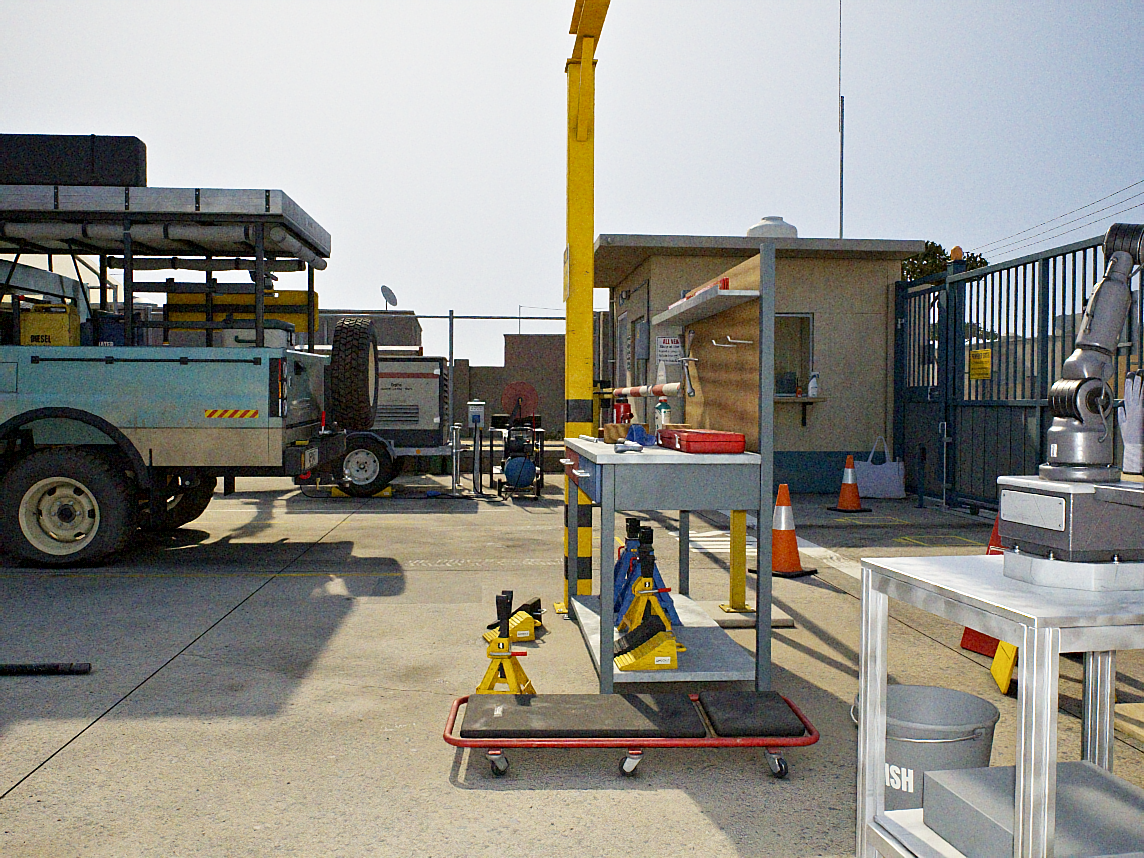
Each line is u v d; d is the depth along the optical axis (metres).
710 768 2.603
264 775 2.533
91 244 6.952
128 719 2.965
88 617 4.349
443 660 3.677
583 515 4.545
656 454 3.077
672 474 3.094
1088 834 1.626
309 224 6.506
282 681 3.385
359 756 2.675
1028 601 1.540
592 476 3.209
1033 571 1.683
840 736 2.857
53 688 3.274
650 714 2.730
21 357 5.574
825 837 2.189
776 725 2.621
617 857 2.089
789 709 2.748
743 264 3.374
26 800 2.355
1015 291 7.867
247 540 6.781
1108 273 1.737
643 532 3.884
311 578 5.352
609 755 2.696
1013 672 3.543
